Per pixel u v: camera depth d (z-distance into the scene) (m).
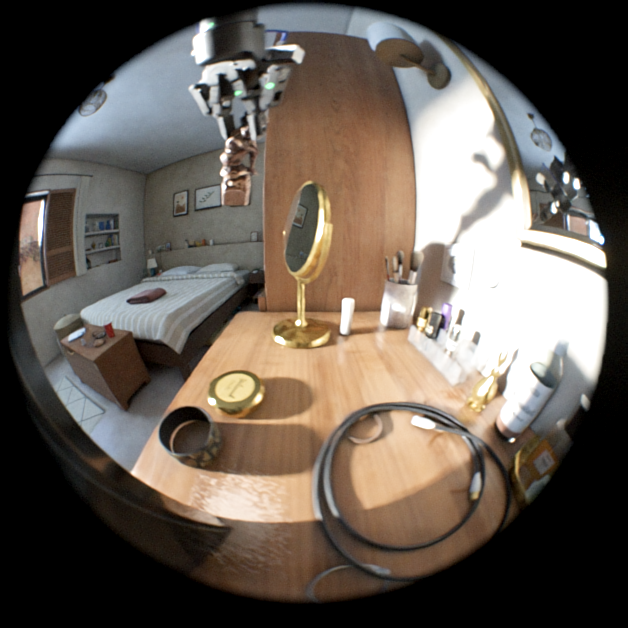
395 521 0.054
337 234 0.410
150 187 2.293
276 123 0.302
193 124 1.303
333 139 0.324
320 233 0.222
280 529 0.058
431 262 0.358
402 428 0.147
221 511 0.064
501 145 0.082
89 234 1.255
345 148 0.333
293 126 0.308
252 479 0.101
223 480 0.094
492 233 0.174
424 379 0.214
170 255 2.720
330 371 0.248
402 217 0.394
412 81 0.168
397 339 0.327
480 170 0.154
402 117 0.282
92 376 0.561
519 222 0.102
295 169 0.353
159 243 2.730
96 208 1.243
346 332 0.344
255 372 0.242
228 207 2.619
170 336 0.910
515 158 0.064
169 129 1.190
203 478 0.090
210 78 0.066
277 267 0.434
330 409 0.183
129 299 1.107
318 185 0.224
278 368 0.253
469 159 0.167
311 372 0.246
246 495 0.084
